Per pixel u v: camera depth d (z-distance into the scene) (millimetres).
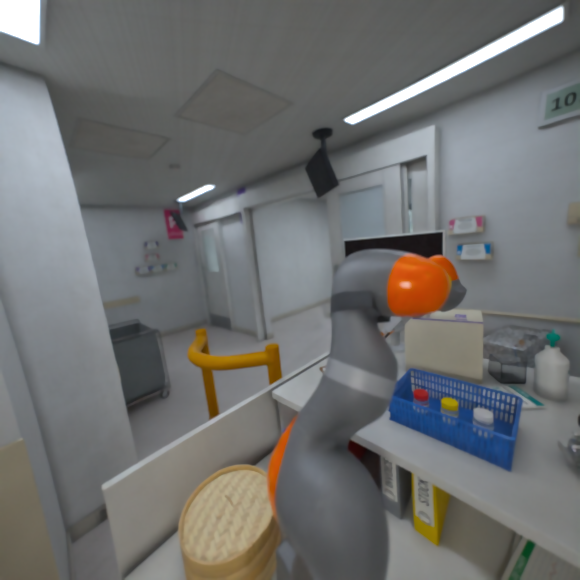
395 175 2445
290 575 547
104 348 1644
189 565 611
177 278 5558
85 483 1621
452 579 637
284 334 4801
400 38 1379
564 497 555
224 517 671
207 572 593
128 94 1604
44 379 1462
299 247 6126
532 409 803
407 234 1120
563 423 743
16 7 1041
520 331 1887
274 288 5643
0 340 1008
